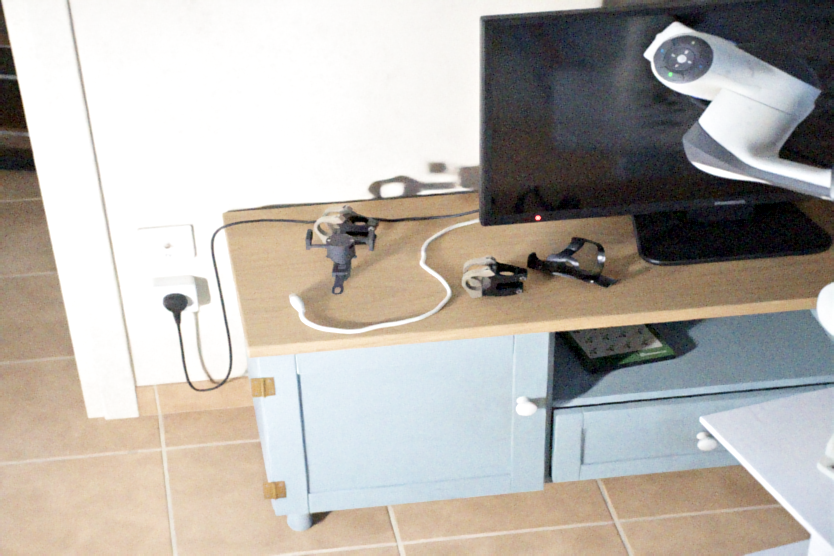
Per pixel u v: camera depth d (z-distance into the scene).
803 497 2.399
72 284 3.052
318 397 2.744
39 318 3.550
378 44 2.814
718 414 2.559
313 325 2.676
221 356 3.209
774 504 3.033
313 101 2.869
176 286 3.041
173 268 3.059
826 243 2.846
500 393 2.793
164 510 3.041
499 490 2.935
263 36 2.775
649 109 2.704
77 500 3.066
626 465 2.937
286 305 2.733
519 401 2.796
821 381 2.895
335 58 2.820
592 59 2.629
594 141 2.731
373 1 2.760
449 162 2.989
